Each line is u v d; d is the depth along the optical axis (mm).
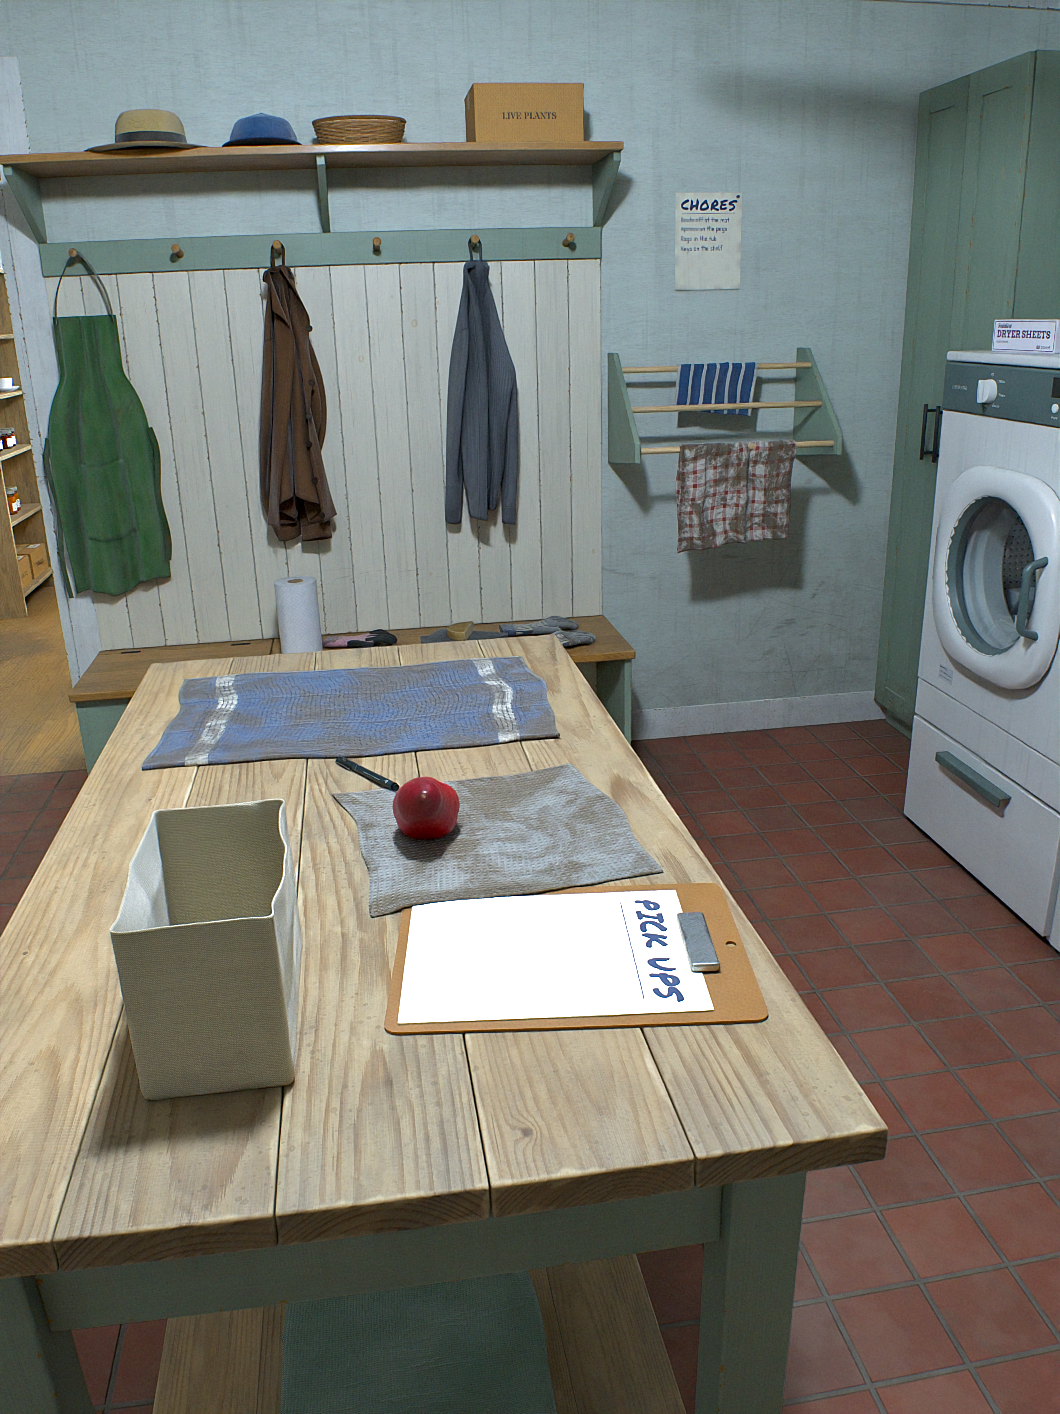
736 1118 768
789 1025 868
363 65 2942
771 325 3360
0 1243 673
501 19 2955
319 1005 913
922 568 3422
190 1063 794
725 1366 870
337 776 1375
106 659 3281
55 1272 758
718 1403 887
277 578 3377
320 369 3187
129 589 3286
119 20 2812
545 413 3332
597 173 3063
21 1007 917
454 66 2978
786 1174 752
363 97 2970
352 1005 912
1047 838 2409
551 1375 1259
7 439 5764
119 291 3029
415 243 3099
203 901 973
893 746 3639
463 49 2967
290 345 3010
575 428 3362
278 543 3341
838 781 3384
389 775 1373
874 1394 1443
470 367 3125
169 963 762
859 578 3697
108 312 3043
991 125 2839
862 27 3100
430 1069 830
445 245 3113
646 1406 1216
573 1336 1309
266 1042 797
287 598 3136
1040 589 2289
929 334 3266
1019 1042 2148
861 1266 1650
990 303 2934
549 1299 1362
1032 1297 1577
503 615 3531
